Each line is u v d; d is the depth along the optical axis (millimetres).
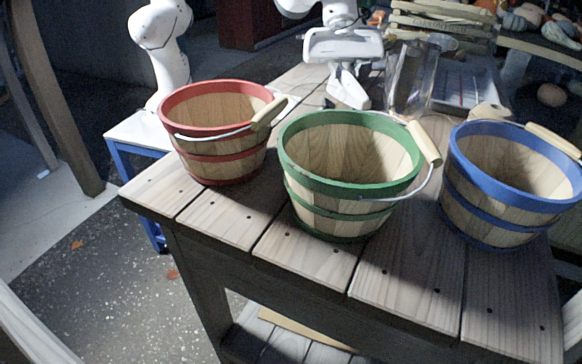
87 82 3189
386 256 377
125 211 1624
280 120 660
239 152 428
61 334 1074
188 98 502
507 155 430
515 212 313
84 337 1075
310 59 707
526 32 2678
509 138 418
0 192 1712
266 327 928
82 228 1516
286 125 394
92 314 1153
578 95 3215
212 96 528
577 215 1186
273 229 409
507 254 377
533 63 4300
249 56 3819
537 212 298
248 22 3713
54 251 1387
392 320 329
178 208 438
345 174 483
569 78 3384
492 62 1089
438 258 374
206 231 406
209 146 407
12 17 1000
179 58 885
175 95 478
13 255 1344
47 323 1102
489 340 289
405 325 324
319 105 718
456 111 679
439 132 628
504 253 379
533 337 287
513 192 297
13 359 309
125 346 1063
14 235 1445
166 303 1213
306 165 462
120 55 2873
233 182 471
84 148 1538
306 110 696
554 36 2367
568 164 350
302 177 318
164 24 776
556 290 330
